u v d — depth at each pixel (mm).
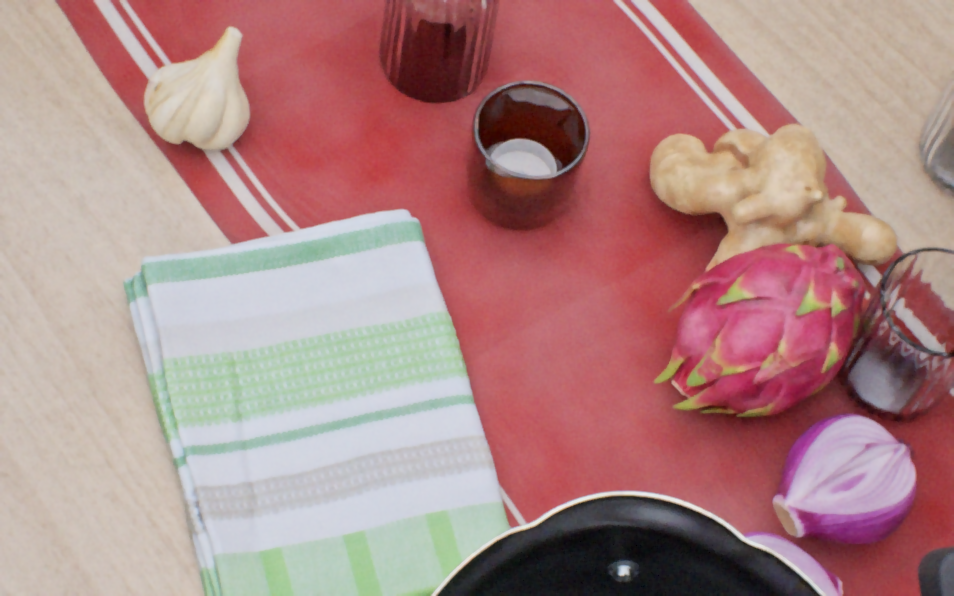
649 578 946
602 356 1193
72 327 1170
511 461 1158
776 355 1114
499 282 1208
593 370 1188
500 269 1212
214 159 1226
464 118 1255
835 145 1273
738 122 1273
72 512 1121
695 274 1223
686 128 1267
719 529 906
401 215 1194
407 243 1186
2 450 1133
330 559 1108
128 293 1162
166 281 1155
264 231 1208
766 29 1307
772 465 1173
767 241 1184
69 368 1158
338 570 1105
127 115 1234
